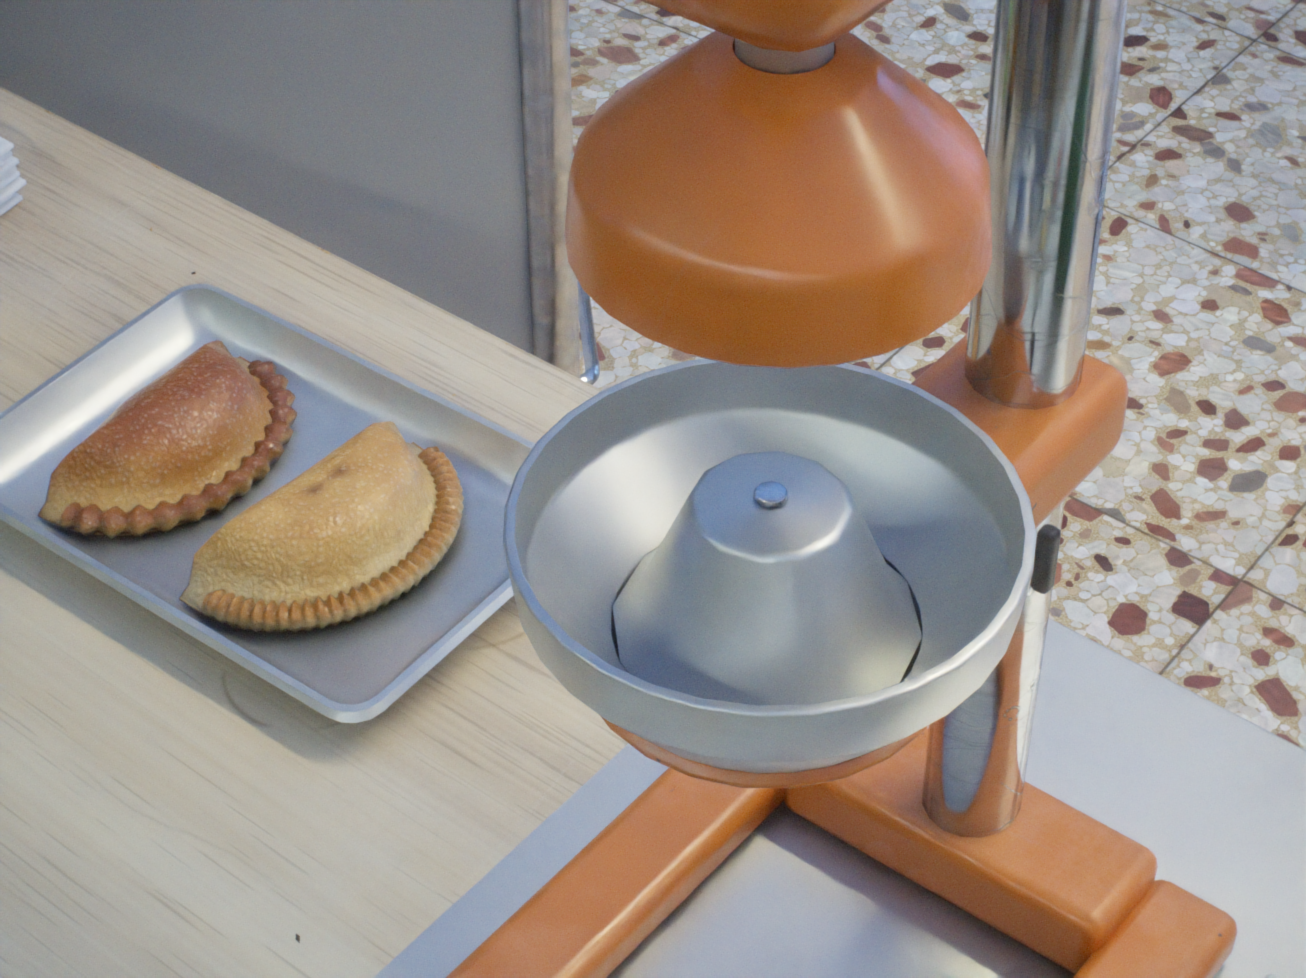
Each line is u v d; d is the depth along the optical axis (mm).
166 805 845
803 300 493
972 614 603
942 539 626
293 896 814
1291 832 833
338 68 1529
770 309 494
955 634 602
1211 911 782
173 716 877
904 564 630
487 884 819
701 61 507
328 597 906
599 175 512
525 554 606
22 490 969
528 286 1660
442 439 983
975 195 512
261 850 830
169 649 903
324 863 825
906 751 823
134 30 1493
